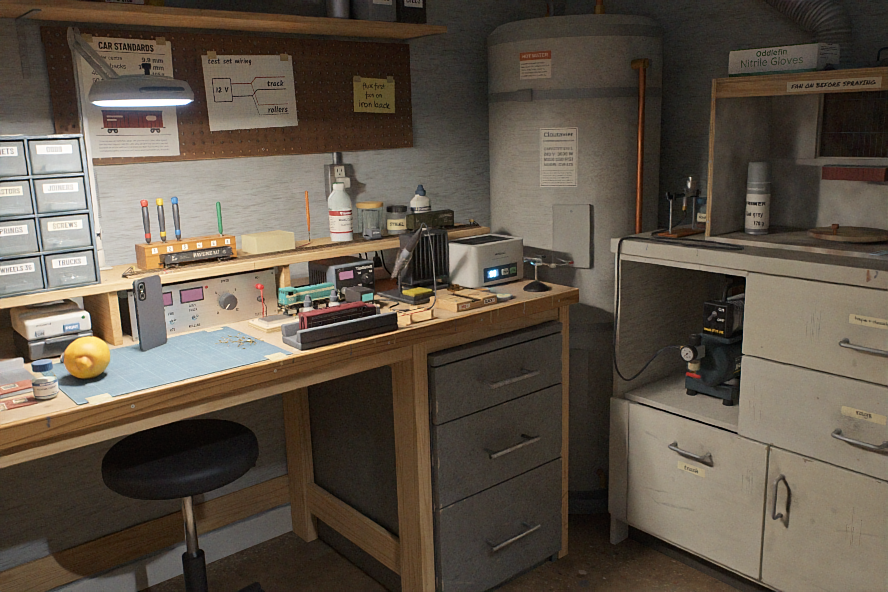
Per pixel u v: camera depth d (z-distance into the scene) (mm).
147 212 1701
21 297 1478
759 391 1798
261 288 1793
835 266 1616
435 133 2528
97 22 1825
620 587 2045
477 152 2657
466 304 1820
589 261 2283
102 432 1321
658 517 2086
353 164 2344
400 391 1797
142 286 1542
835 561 1722
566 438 2128
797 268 1679
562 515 2166
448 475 1830
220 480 1601
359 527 2073
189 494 1570
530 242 2340
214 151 2038
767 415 1792
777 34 2248
